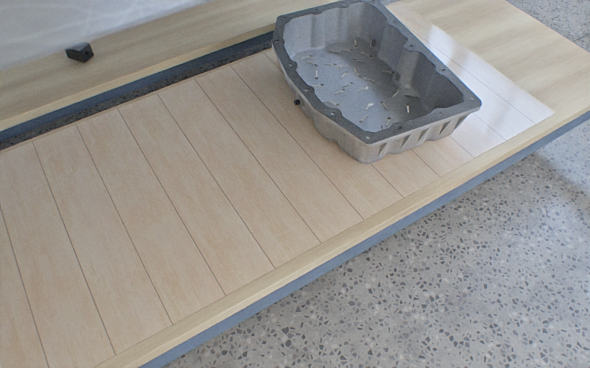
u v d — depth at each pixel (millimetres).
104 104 1314
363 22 1088
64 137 925
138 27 1156
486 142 917
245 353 890
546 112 970
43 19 107
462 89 873
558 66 1065
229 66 1059
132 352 667
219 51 1162
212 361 881
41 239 781
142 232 790
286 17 1016
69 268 748
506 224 1069
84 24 112
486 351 891
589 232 1055
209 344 901
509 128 941
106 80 1032
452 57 1081
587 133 1247
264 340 906
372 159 860
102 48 1104
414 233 1054
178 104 982
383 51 1049
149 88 1355
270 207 822
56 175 865
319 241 779
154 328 688
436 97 935
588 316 932
